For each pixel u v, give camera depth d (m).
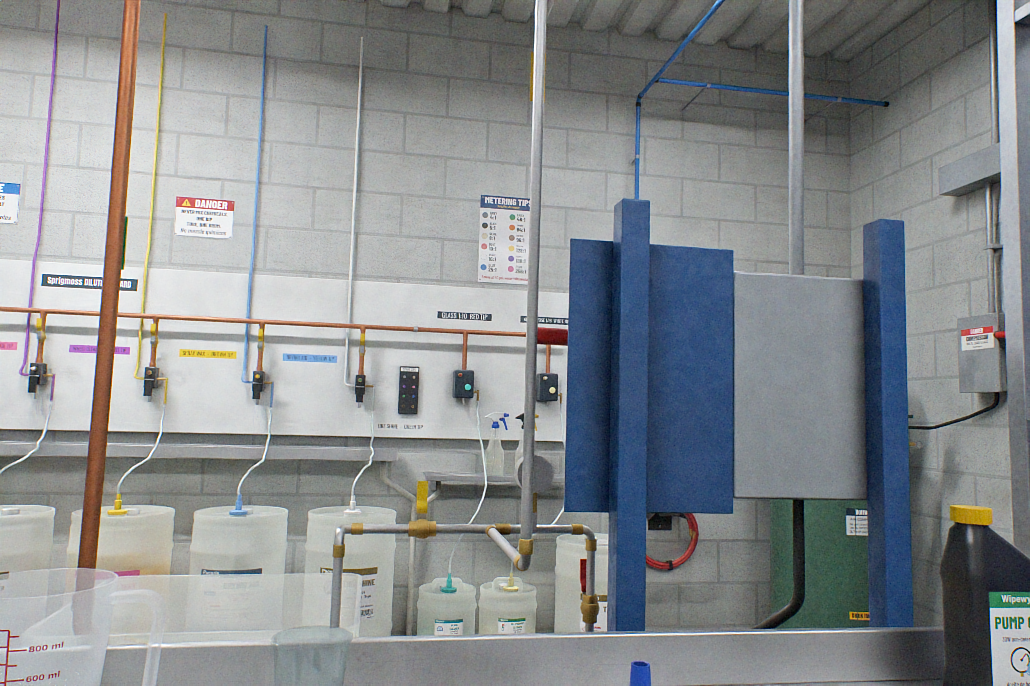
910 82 3.635
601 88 3.849
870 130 3.912
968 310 3.210
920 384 3.467
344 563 2.961
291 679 0.802
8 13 3.375
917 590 3.431
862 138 3.973
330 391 3.446
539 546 3.583
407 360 3.521
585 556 3.192
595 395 1.019
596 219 3.781
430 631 3.179
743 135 3.969
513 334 3.555
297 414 3.411
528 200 3.724
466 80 3.725
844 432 1.080
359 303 3.504
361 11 3.661
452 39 3.731
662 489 1.024
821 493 1.065
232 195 3.475
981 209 3.169
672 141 3.893
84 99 3.399
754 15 3.708
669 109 3.906
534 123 1.086
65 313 3.219
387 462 3.492
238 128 3.507
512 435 3.577
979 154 3.065
